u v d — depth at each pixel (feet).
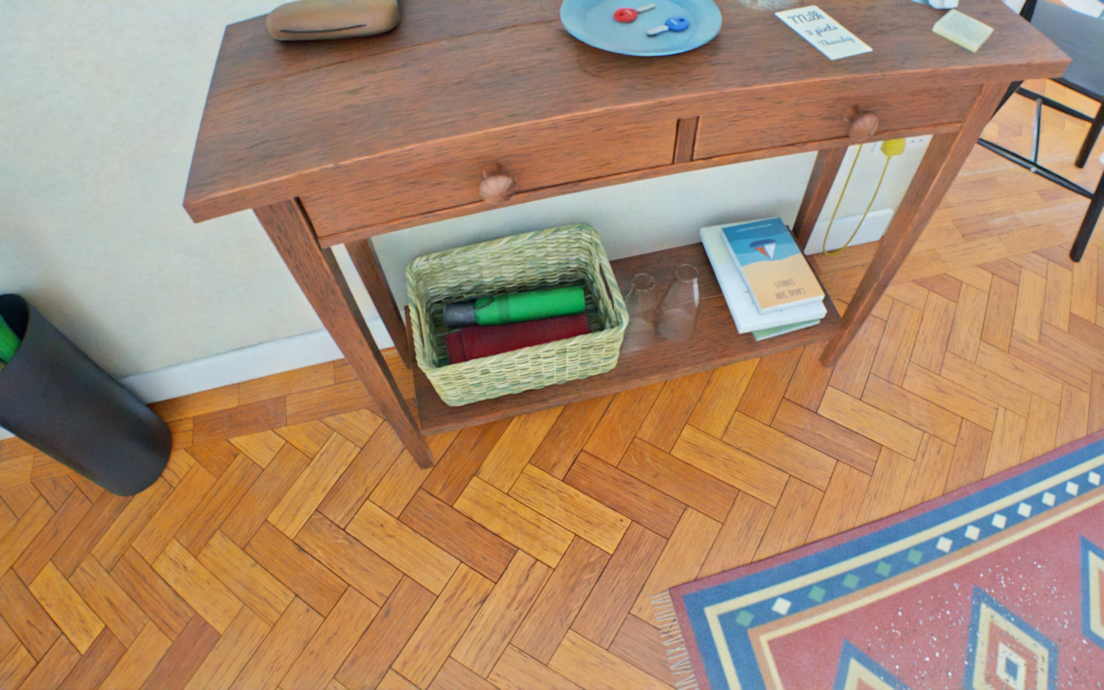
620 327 3.244
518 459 4.018
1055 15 4.368
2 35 2.020
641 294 3.956
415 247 3.797
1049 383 4.136
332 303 2.413
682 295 3.942
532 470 3.974
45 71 2.198
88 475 3.547
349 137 1.809
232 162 1.785
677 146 2.183
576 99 1.859
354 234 2.149
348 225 2.107
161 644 3.369
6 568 3.600
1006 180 5.303
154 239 3.155
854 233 4.592
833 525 3.693
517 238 3.600
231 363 4.167
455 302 3.903
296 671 3.313
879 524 3.659
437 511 3.844
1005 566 3.443
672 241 4.372
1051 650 3.141
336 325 2.535
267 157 1.785
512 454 4.038
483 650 3.387
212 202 1.725
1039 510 3.615
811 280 3.708
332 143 1.799
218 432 4.168
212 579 3.604
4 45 2.052
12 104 2.256
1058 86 6.191
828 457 3.937
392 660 3.357
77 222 2.884
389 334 3.990
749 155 2.300
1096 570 3.367
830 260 4.809
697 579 3.566
